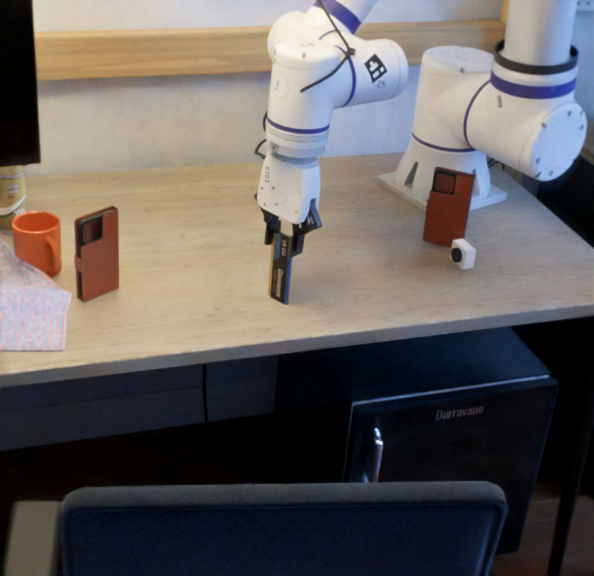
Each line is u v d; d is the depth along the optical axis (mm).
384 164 2394
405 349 2199
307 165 1696
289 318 1805
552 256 2067
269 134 1678
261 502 992
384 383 2089
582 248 2105
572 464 2178
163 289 1858
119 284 1862
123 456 2590
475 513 1024
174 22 2178
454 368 2152
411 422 2058
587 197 2471
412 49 2329
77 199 2135
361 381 2090
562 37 1896
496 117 1995
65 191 2162
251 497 993
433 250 2054
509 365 2175
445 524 1025
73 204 2115
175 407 2672
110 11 2126
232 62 2215
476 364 2170
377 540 1025
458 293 1918
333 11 1769
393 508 1013
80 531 987
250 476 2559
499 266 2017
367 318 1822
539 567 2364
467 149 2157
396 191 2252
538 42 1893
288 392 2412
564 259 2060
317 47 1628
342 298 1874
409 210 2199
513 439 2173
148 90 2236
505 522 2302
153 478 2528
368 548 1030
